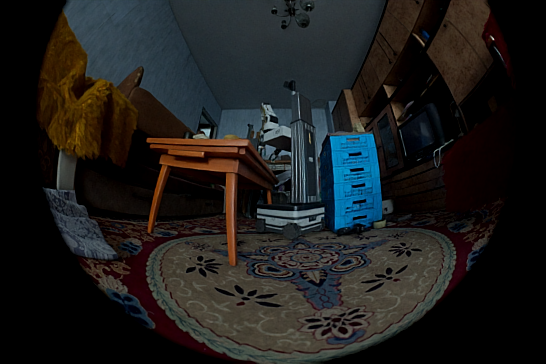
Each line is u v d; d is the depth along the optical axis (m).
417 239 0.324
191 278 0.227
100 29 0.517
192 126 2.751
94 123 0.299
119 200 0.434
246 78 3.237
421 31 0.869
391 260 0.271
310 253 0.555
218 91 3.607
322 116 4.106
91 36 0.432
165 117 1.139
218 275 0.293
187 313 0.073
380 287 0.151
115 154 0.441
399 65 1.428
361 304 0.114
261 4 1.795
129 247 0.215
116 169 0.461
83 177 0.226
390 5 1.149
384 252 0.360
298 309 0.149
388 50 1.489
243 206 1.937
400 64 1.410
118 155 0.461
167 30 1.673
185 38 2.189
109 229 0.224
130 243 0.244
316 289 0.234
